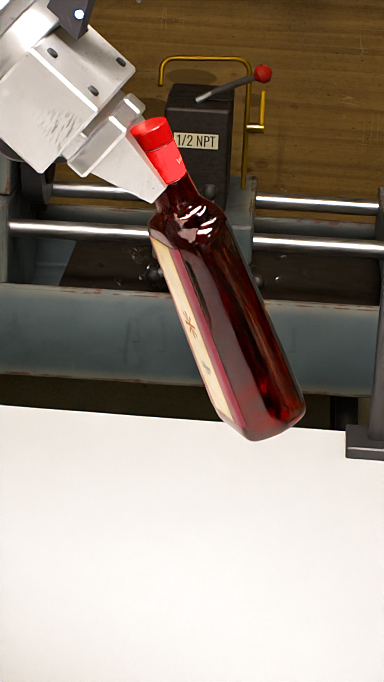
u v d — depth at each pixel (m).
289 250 2.323
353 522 1.514
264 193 2.532
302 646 1.304
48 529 1.474
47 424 1.693
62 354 2.299
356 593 1.388
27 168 2.340
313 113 2.675
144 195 0.854
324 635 1.321
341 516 1.525
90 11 0.854
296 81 2.659
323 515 1.525
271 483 1.585
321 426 2.860
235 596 1.375
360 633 1.326
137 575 1.402
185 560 1.431
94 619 1.329
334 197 2.529
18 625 1.314
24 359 2.305
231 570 1.418
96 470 1.595
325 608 1.362
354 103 2.665
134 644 1.296
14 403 2.881
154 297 2.264
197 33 2.643
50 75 0.803
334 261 2.596
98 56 0.874
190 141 2.317
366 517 1.525
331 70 2.650
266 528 1.496
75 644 1.291
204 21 2.636
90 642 1.295
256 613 1.350
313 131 2.684
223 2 2.625
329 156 2.696
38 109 0.809
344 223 2.637
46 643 1.290
